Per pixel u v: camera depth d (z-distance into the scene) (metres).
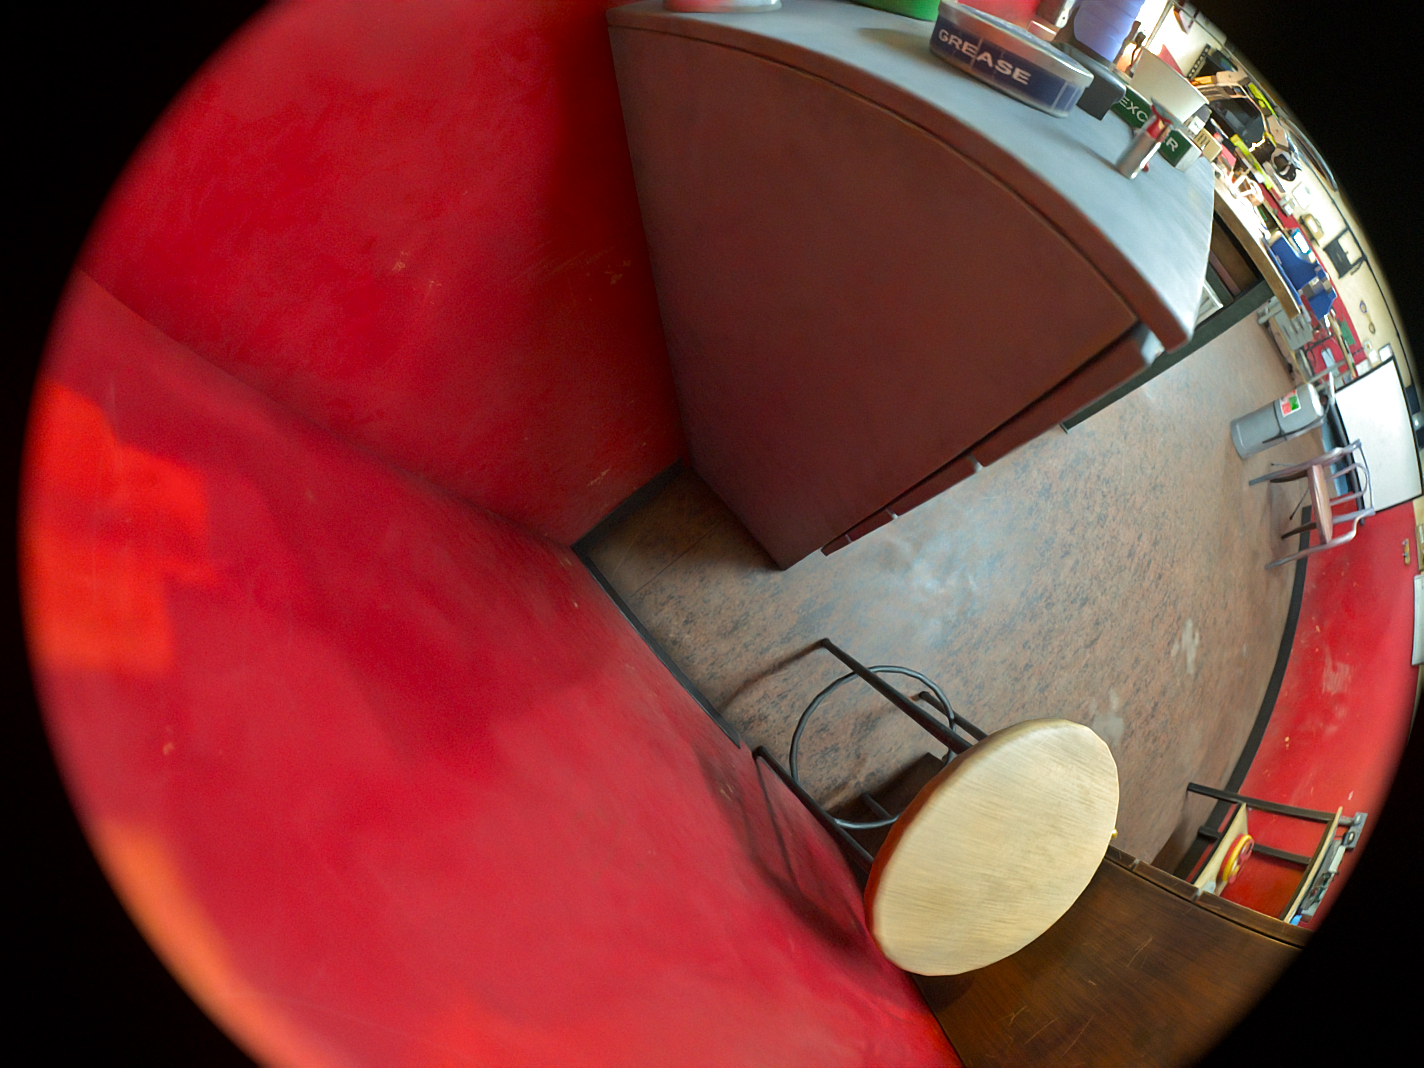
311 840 0.073
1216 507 1.037
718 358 0.428
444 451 0.391
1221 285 0.360
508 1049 0.058
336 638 0.155
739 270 0.275
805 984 0.224
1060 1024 0.137
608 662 0.553
